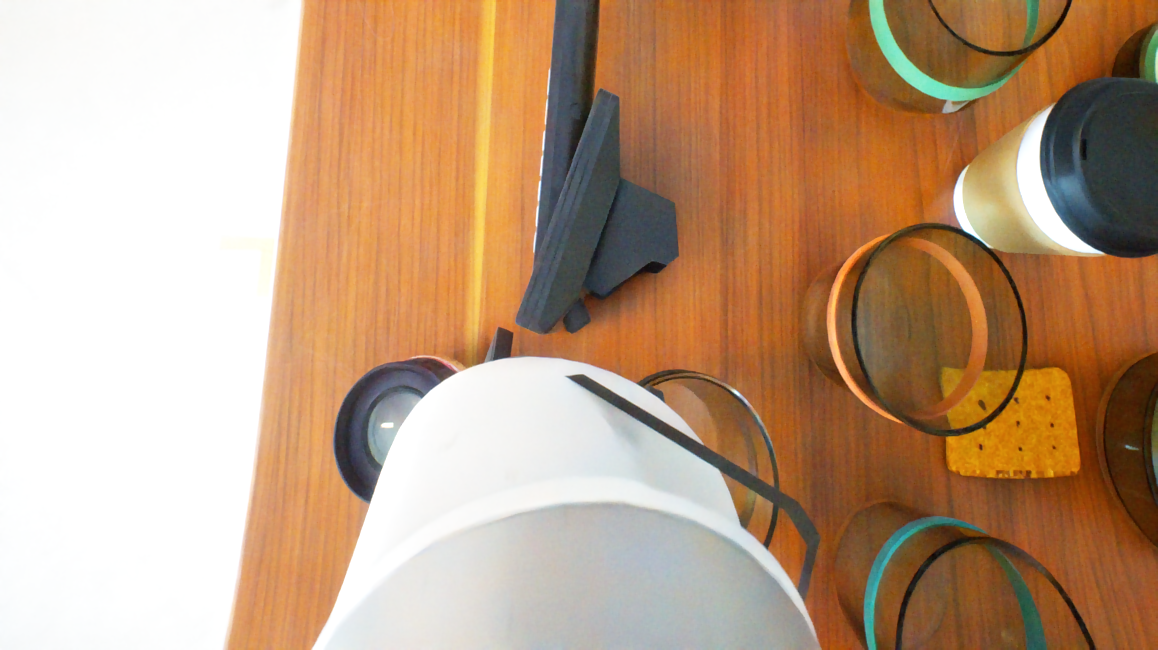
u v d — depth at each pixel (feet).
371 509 0.383
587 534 0.273
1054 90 1.329
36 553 3.639
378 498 0.382
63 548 3.644
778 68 1.297
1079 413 1.239
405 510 0.348
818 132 1.283
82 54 3.998
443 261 1.198
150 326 3.806
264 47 4.076
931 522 0.977
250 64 4.055
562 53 1.032
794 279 1.238
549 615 0.242
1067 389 1.227
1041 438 1.211
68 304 3.801
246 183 3.952
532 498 0.291
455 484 0.351
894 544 0.971
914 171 1.285
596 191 0.923
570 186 0.918
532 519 0.281
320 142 1.214
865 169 1.279
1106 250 0.958
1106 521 1.215
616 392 0.441
